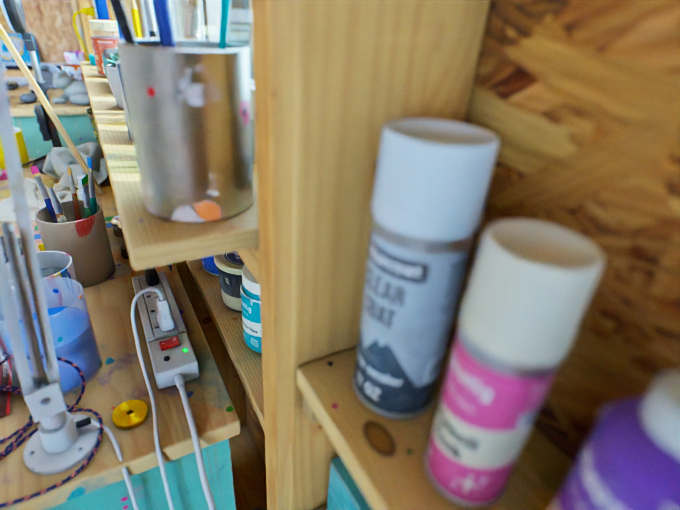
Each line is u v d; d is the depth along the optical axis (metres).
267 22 0.259
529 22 0.260
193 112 0.322
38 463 0.434
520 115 0.278
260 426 1.171
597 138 0.238
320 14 0.229
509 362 0.200
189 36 0.437
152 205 0.368
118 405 0.509
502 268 0.187
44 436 0.433
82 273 0.695
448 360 0.368
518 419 0.218
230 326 0.640
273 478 0.497
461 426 0.234
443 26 0.270
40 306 0.381
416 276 0.250
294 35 0.231
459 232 0.237
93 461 0.446
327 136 0.266
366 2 0.239
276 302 0.354
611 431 0.165
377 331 0.283
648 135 0.216
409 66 0.271
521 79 0.272
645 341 0.237
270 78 0.272
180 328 0.589
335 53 0.244
